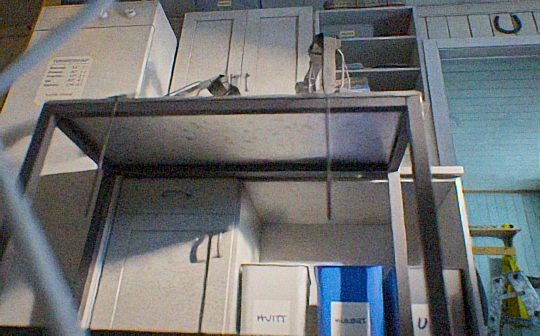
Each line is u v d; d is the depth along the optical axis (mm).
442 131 2421
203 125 1469
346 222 2196
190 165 1740
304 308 1602
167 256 1677
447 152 2358
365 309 1550
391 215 1559
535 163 4693
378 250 2147
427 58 2664
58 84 2085
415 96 1261
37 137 1332
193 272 1636
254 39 2482
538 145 4350
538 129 4087
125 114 1363
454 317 1507
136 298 1614
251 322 1576
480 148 4457
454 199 1716
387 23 2628
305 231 2234
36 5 2978
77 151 1893
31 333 1060
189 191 1787
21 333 1063
